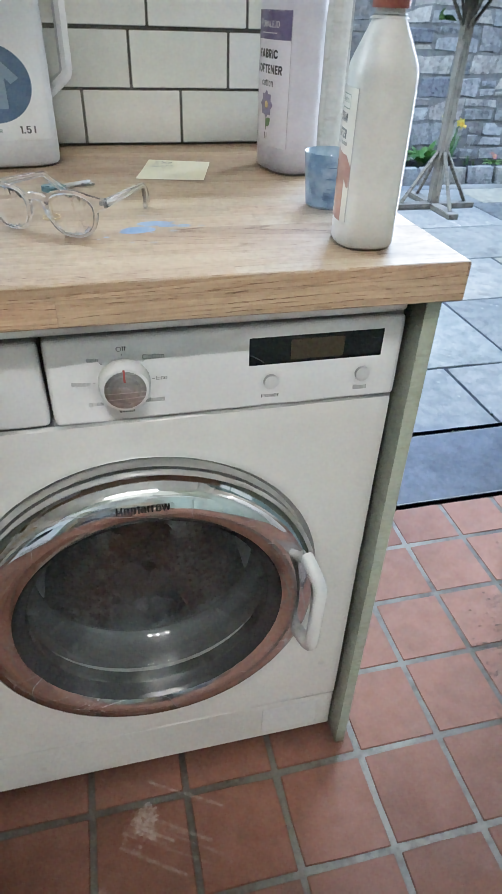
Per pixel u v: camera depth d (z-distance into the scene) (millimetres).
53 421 645
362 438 743
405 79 504
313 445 731
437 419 2016
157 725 1001
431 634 1315
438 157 4003
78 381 606
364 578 874
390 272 560
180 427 671
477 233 3751
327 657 1002
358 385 690
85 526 659
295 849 972
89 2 873
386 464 757
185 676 894
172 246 582
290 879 938
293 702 1062
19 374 587
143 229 621
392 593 1404
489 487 1732
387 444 747
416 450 1869
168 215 667
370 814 1016
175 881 930
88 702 849
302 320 631
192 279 520
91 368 601
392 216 573
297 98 783
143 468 679
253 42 948
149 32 909
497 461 1834
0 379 586
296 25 739
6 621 721
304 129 807
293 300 553
